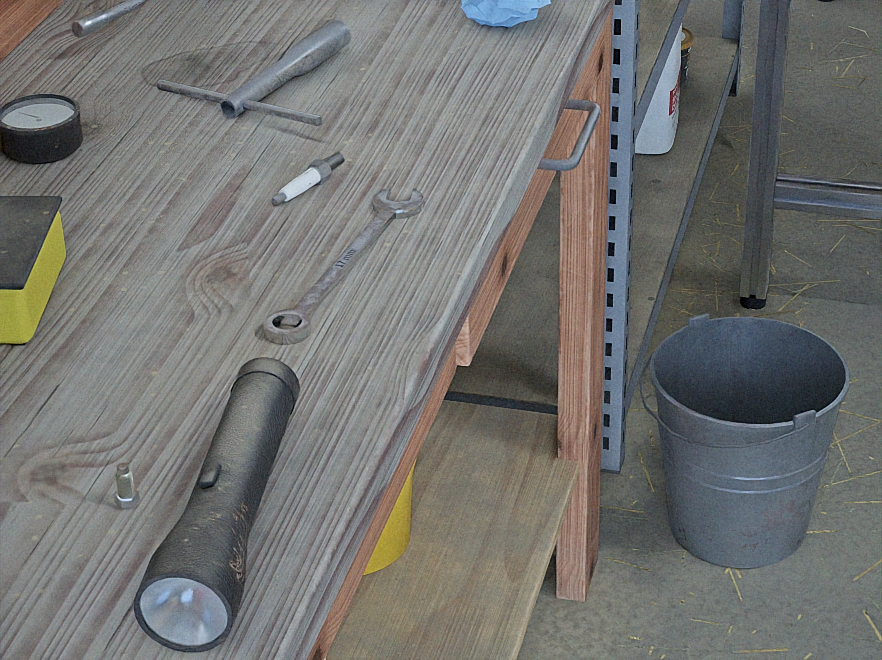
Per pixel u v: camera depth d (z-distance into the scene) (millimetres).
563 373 2246
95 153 1531
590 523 2388
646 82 2471
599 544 2521
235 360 1280
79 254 1400
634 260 2922
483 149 1521
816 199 2865
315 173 1470
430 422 1488
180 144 1540
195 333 1309
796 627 2378
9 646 1052
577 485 2328
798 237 3163
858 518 2553
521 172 1508
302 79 1634
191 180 1490
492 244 1436
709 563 2483
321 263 1382
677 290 3036
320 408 1232
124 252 1401
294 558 1109
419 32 1708
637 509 2579
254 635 1055
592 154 2082
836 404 2344
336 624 1294
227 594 1025
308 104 1594
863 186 2852
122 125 1571
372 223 1415
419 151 1521
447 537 2195
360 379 1258
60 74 1654
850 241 3149
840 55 3734
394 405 1233
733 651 2343
